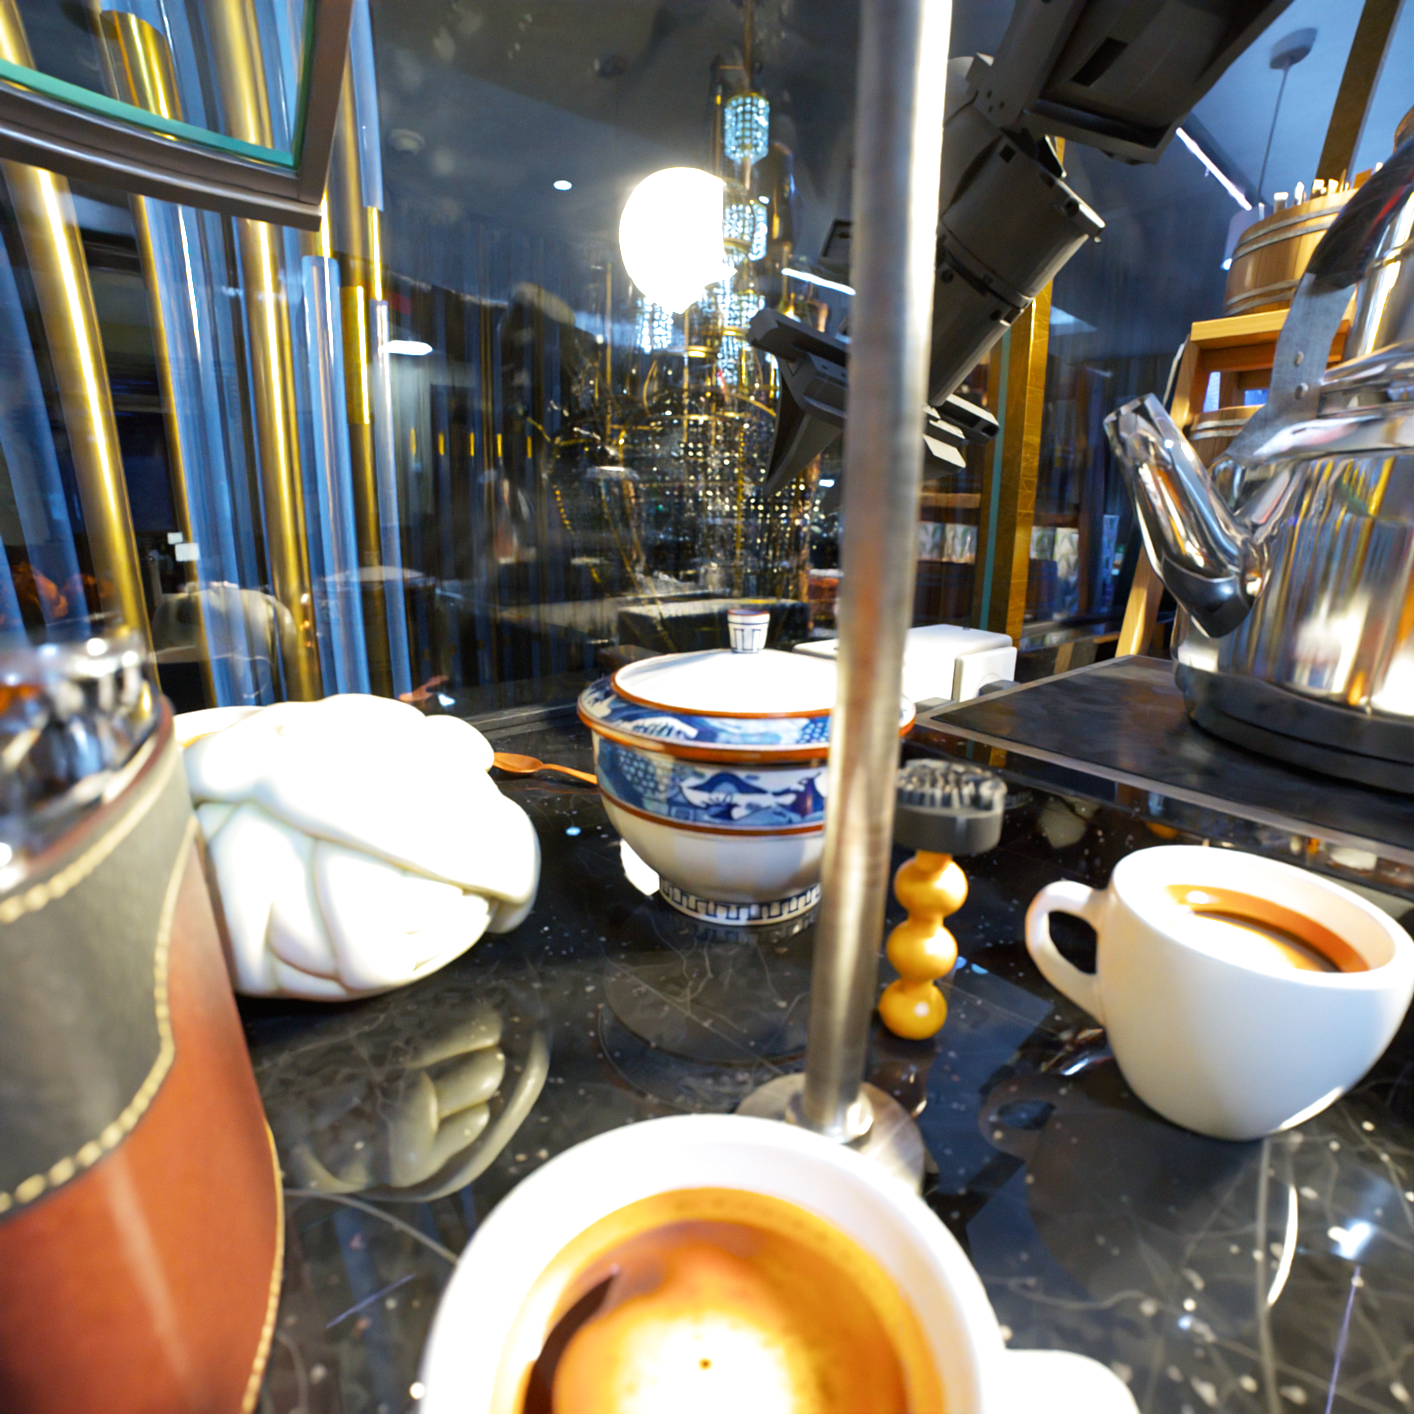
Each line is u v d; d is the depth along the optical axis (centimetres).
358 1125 16.9
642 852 25.6
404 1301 12.9
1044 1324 12.6
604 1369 8.3
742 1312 9.0
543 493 364.7
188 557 62.3
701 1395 8.1
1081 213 26.9
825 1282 9.5
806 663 26.8
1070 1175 15.8
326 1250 13.7
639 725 23.0
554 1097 18.3
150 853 9.5
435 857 18.8
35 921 7.1
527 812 36.1
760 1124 10.7
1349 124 135.2
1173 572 30.8
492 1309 8.3
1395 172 26.0
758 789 22.5
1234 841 22.5
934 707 49.7
